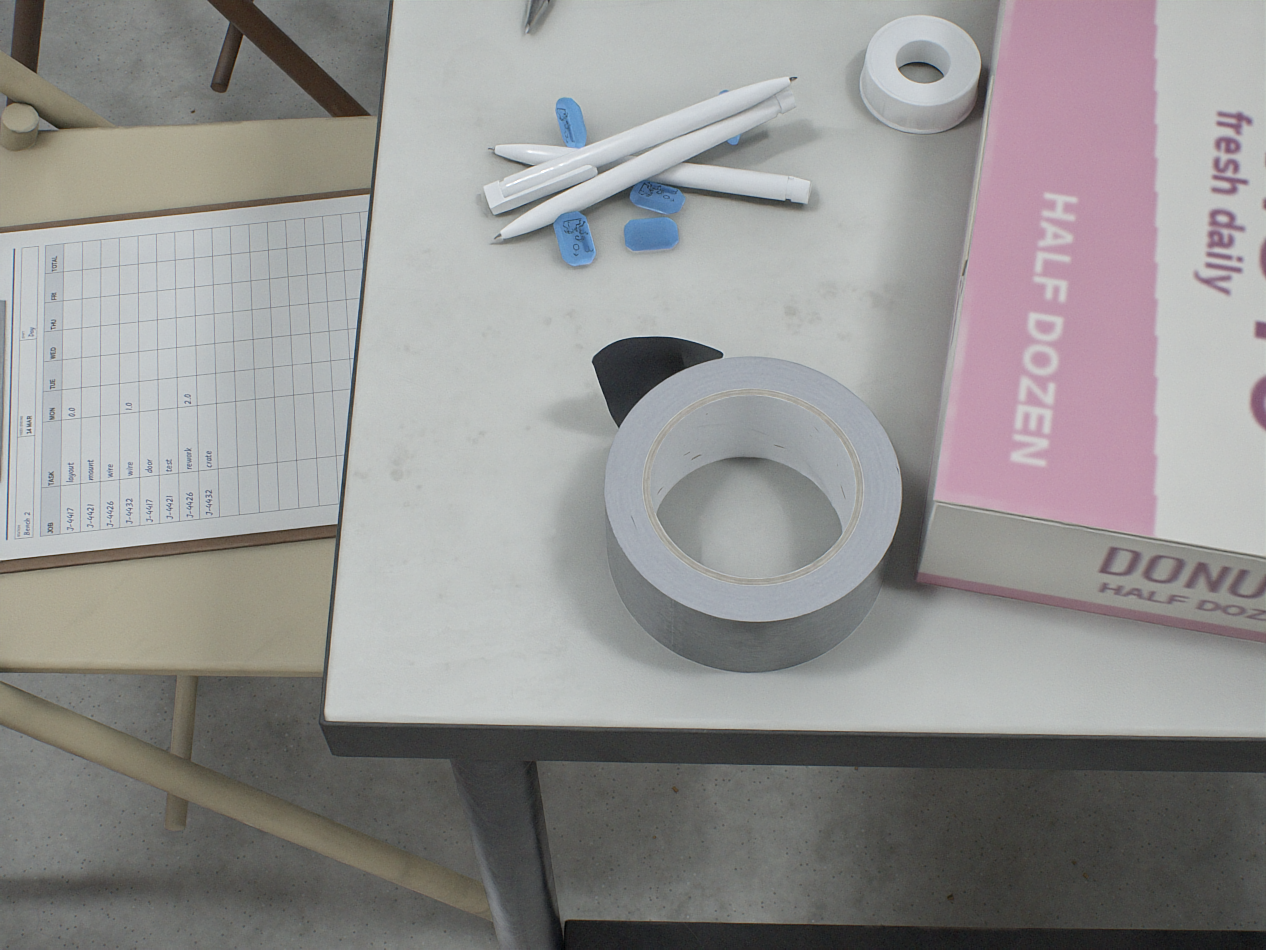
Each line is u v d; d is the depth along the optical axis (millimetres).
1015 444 749
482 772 923
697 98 911
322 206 1224
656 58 921
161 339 1183
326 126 1256
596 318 859
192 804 1531
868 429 776
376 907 1494
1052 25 838
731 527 814
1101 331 771
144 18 1875
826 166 893
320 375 1171
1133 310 775
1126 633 791
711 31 928
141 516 1131
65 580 1118
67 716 1129
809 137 900
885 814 1523
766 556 808
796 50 922
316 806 1530
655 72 917
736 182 875
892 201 884
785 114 906
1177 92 822
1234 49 831
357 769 1543
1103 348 767
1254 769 801
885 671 785
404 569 807
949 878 1500
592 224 880
